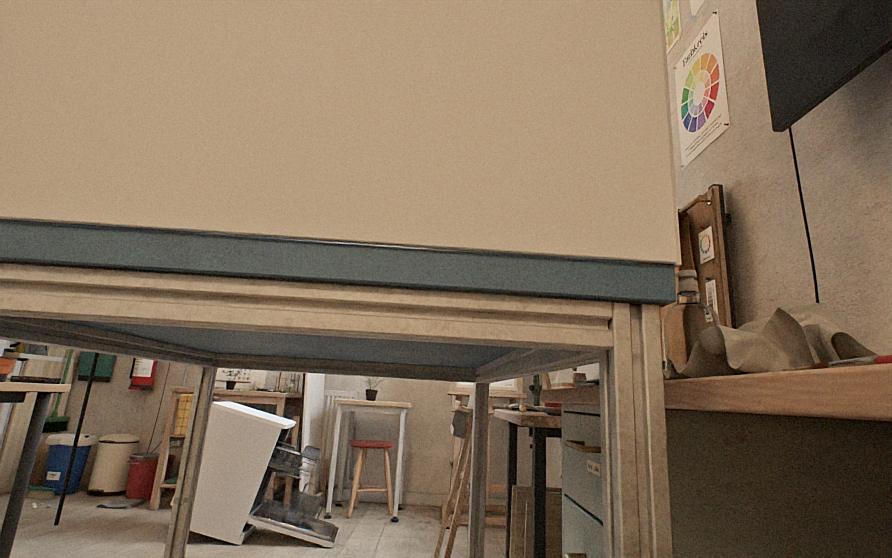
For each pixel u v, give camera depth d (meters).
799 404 0.324
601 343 0.413
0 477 3.271
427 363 1.358
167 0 0.462
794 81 1.059
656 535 0.377
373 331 0.407
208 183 0.416
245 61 0.449
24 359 3.743
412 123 0.440
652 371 0.409
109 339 0.958
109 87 0.435
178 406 3.215
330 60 0.453
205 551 2.395
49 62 0.439
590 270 0.419
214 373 1.444
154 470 3.387
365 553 2.504
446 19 0.471
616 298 0.415
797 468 0.616
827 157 1.093
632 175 0.437
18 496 1.641
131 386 3.717
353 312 0.419
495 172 0.432
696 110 1.693
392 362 1.401
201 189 0.415
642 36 0.476
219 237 0.411
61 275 0.406
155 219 0.406
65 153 0.417
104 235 0.407
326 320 0.407
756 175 1.343
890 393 0.259
